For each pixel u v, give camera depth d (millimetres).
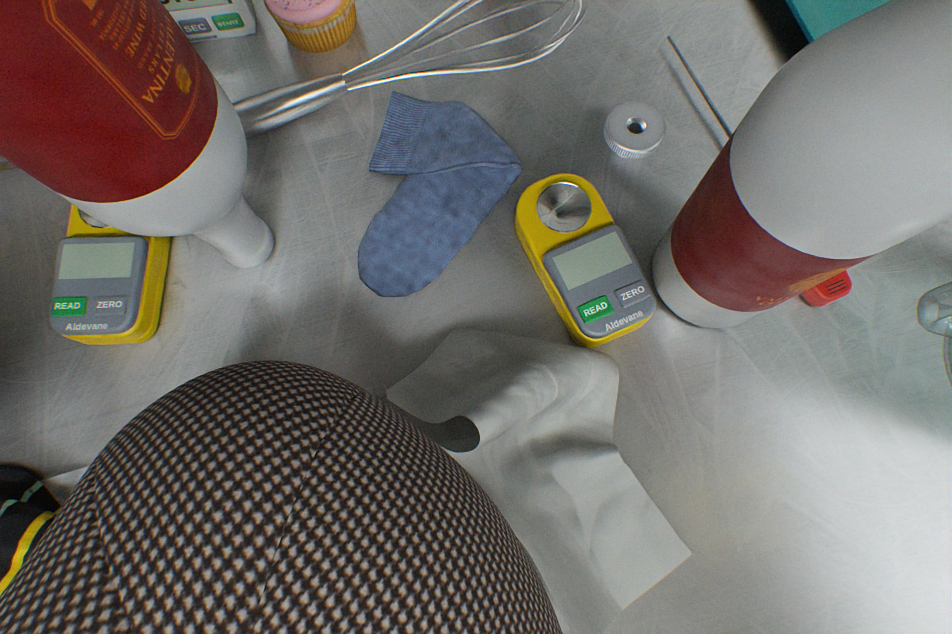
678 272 336
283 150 411
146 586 190
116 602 190
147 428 241
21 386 369
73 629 190
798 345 372
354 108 419
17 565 316
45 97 183
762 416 360
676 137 411
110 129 204
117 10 186
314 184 404
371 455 229
